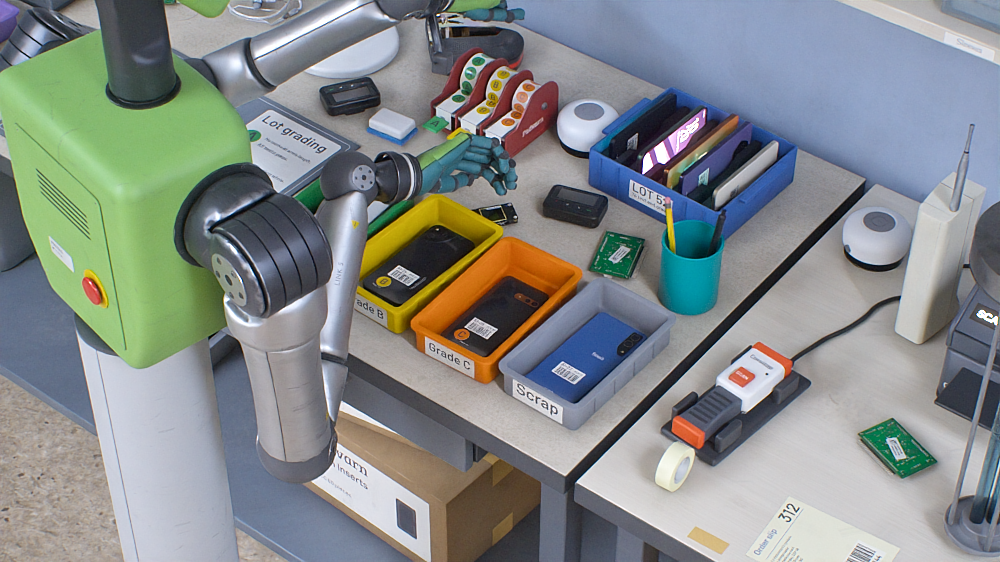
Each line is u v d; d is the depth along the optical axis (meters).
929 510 2.144
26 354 3.292
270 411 2.106
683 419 2.184
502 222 2.506
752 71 2.637
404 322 2.350
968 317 2.191
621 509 2.147
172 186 1.925
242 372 3.259
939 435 2.230
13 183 3.343
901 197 2.555
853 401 2.272
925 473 2.186
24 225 3.426
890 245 2.413
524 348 2.276
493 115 2.608
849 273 2.442
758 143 2.568
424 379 2.300
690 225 2.376
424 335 2.296
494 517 2.933
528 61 2.787
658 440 2.225
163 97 1.998
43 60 2.052
